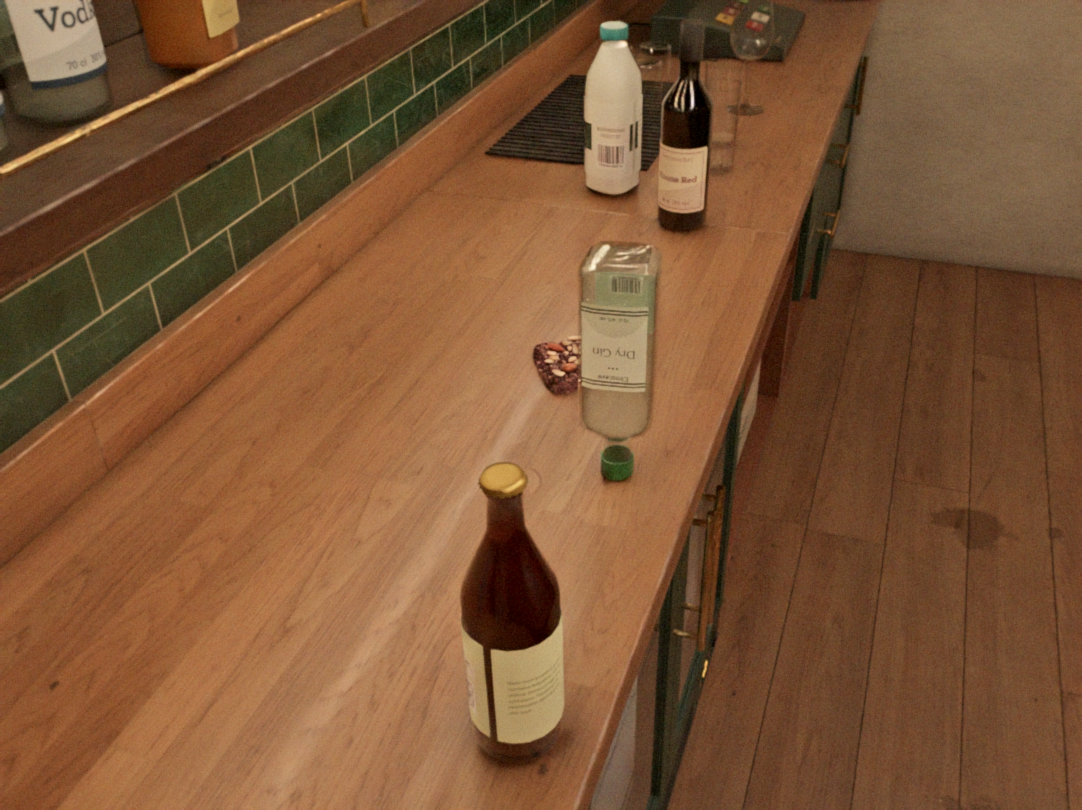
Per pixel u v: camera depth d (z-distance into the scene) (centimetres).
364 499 105.3
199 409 119.8
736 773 181.2
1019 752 183.1
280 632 90.4
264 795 76.8
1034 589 216.0
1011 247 330.1
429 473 108.5
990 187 322.4
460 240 155.6
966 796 176.1
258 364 127.7
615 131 160.0
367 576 95.9
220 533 101.5
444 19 119.3
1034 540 228.3
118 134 80.1
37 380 101.1
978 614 210.6
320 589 94.7
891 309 315.5
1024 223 324.7
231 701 84.2
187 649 89.1
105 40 101.8
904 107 318.5
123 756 80.1
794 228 157.1
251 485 107.7
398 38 109.8
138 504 105.7
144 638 90.3
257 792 77.1
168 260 116.4
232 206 125.8
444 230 158.7
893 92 317.3
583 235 155.7
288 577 96.1
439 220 161.8
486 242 154.7
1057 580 217.9
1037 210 321.2
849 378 284.4
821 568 223.1
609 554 97.4
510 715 74.5
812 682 197.4
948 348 295.8
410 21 111.6
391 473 108.7
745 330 131.0
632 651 87.4
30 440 100.1
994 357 291.1
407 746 80.1
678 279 143.0
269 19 108.7
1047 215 321.0
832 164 268.1
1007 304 315.8
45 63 78.1
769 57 225.6
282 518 103.2
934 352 294.2
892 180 331.7
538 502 104.0
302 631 90.4
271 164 132.0
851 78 220.9
